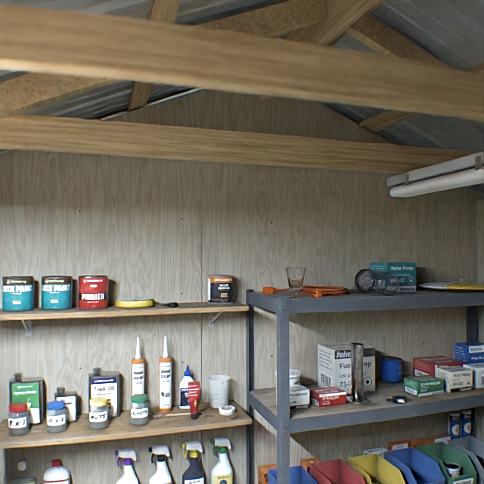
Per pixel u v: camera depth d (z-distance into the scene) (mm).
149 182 1941
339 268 2206
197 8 1279
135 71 735
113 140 1302
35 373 1796
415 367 2277
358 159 1540
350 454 2208
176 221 1973
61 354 1826
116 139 1305
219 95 2040
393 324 2292
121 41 728
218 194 2031
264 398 1934
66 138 1265
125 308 1759
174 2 1142
